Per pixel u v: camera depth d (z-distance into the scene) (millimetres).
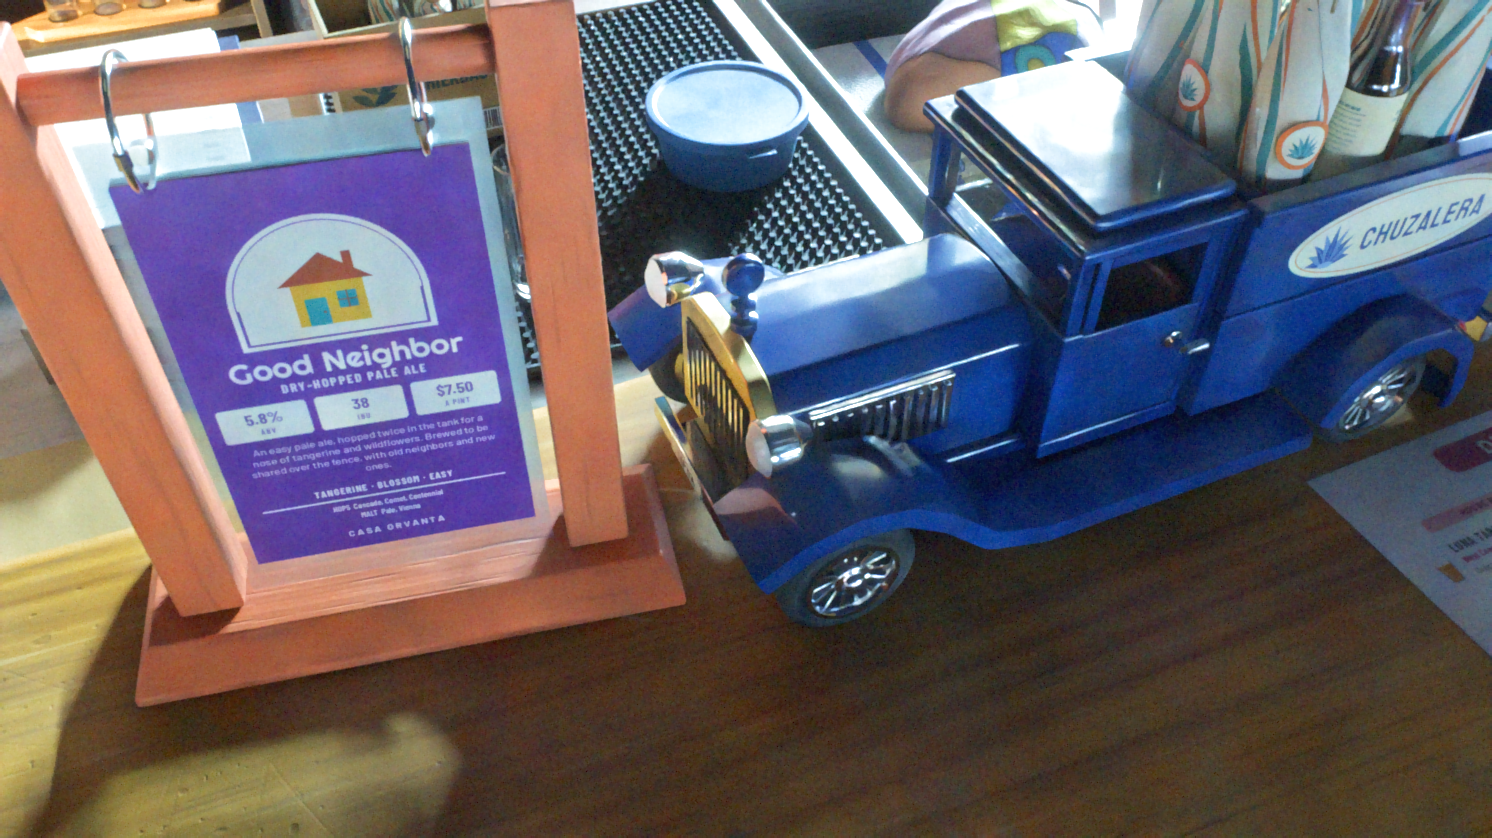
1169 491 462
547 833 388
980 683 427
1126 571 462
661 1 1124
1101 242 394
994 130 432
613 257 855
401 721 417
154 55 1037
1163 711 419
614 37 1073
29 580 460
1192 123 440
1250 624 444
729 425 431
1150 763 405
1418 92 427
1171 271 452
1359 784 399
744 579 460
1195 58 430
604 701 422
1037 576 460
